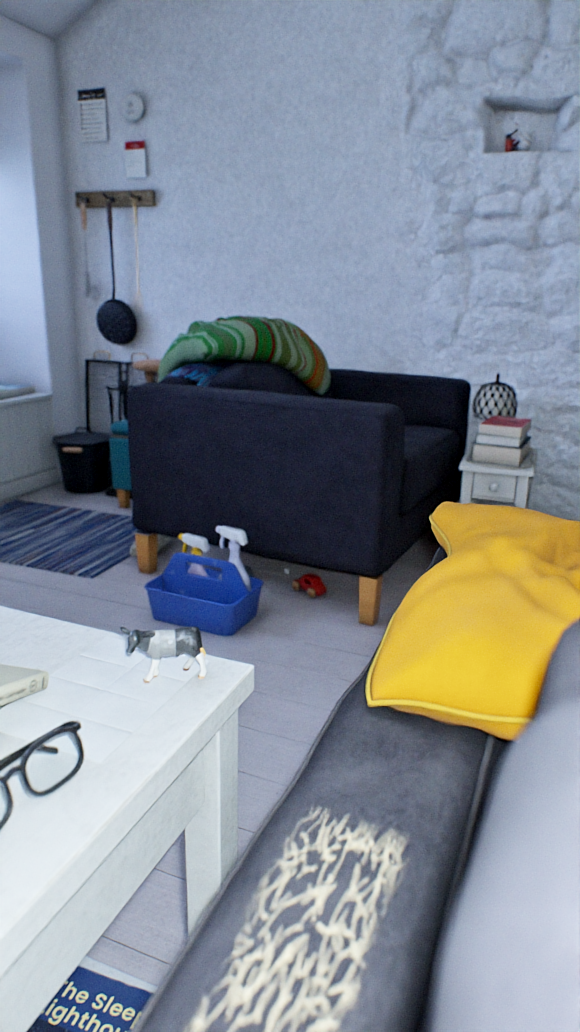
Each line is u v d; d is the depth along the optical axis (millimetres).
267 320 2438
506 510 801
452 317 2788
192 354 2336
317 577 2275
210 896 744
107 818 498
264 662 1865
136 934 1069
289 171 2907
